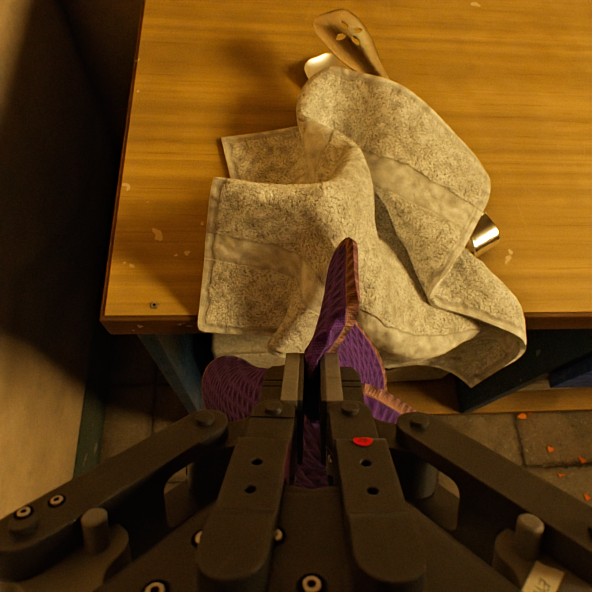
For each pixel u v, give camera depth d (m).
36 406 0.732
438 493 0.137
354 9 0.545
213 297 0.374
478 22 0.555
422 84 0.507
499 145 0.483
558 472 1.098
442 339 0.394
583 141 0.495
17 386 0.673
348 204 0.314
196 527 0.100
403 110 0.413
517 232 0.443
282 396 0.151
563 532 0.098
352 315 0.182
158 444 0.125
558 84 0.526
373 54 0.430
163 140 0.448
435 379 1.048
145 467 0.117
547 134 0.495
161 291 0.388
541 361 0.734
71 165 0.875
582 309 0.417
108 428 1.049
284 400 0.148
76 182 0.900
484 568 0.091
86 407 0.941
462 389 1.012
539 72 0.531
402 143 0.408
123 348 1.122
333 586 0.087
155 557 0.093
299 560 0.093
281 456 0.113
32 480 0.718
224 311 0.379
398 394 1.027
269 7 0.534
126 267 0.394
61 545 0.100
